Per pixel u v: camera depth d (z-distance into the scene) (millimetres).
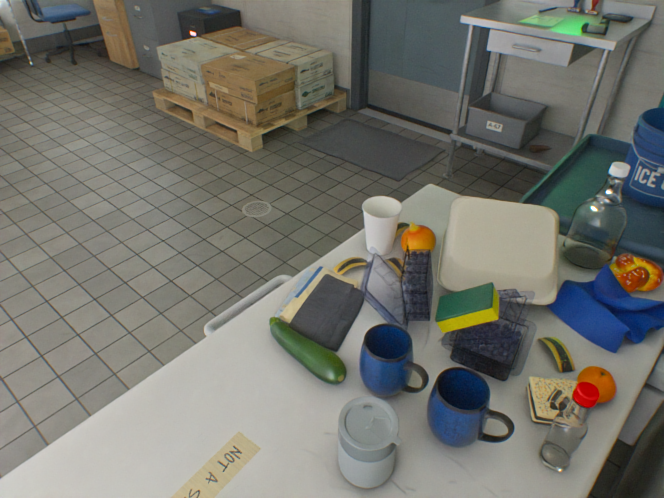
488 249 980
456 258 978
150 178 3182
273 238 2656
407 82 3645
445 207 1303
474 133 2927
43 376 1960
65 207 2926
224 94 3518
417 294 912
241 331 969
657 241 1409
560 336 947
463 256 978
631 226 1467
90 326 2169
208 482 734
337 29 3766
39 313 2236
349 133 3653
